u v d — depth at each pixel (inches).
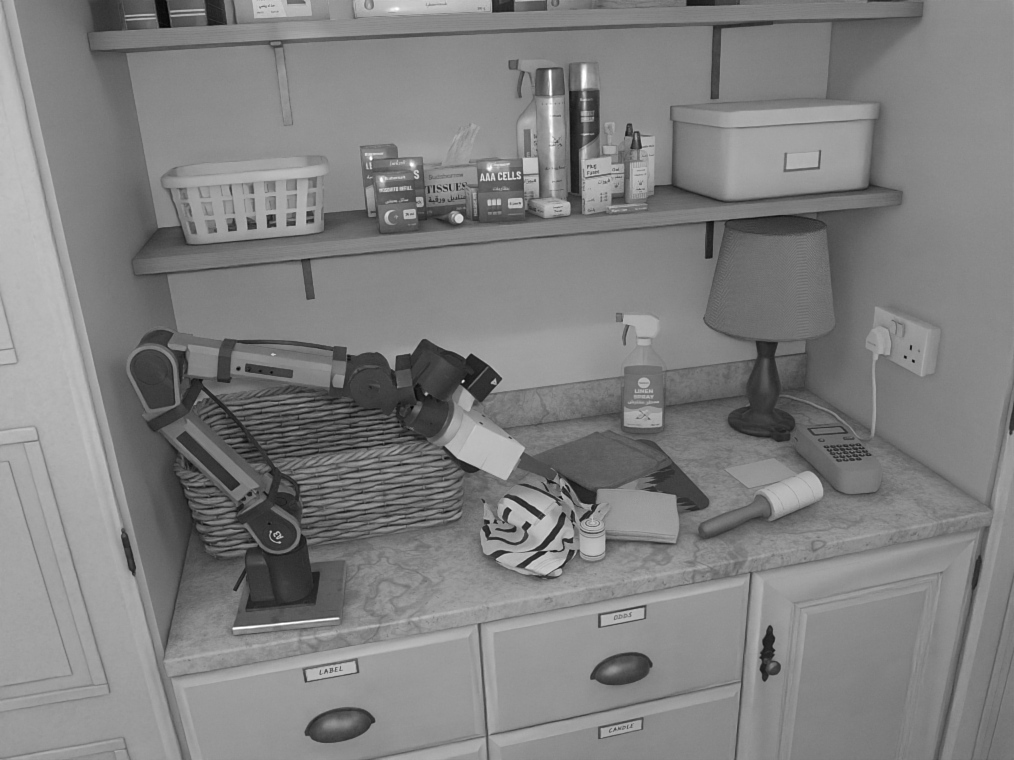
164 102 56.06
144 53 54.75
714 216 56.50
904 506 55.30
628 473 60.55
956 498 55.90
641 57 62.31
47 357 37.55
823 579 53.01
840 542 51.99
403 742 49.86
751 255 60.27
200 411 60.57
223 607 48.34
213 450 43.95
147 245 52.85
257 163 56.61
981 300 53.20
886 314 60.96
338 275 62.85
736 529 53.73
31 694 43.20
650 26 57.87
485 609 47.58
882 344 60.79
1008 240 50.40
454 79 59.85
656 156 65.25
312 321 63.61
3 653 41.93
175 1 45.39
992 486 54.73
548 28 51.81
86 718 44.43
